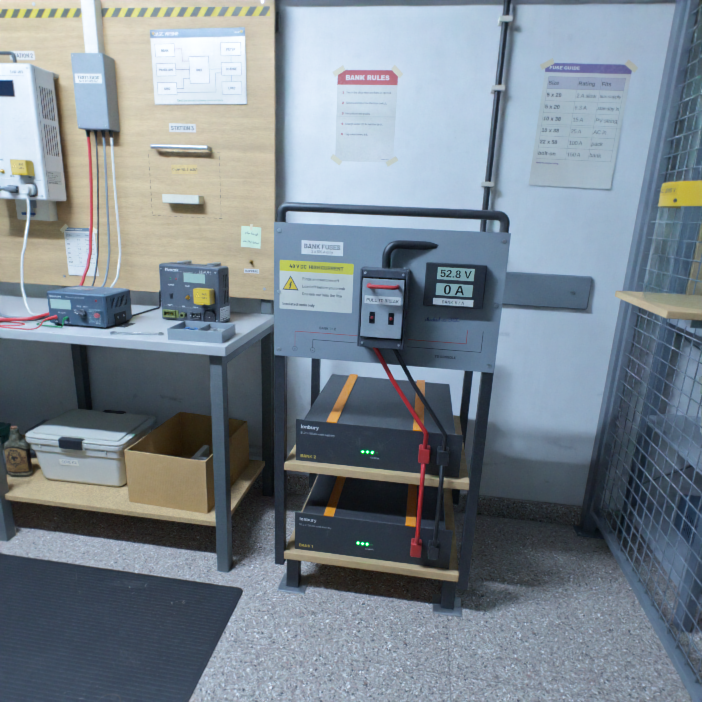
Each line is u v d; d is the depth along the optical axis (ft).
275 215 5.996
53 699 4.031
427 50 5.495
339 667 4.441
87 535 6.055
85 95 5.683
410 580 5.541
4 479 5.759
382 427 4.676
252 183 5.898
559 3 5.210
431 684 4.318
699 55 4.666
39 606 4.949
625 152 5.477
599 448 6.196
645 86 5.291
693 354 5.922
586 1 5.172
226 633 4.745
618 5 5.141
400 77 5.603
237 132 5.772
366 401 5.317
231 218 6.042
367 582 5.482
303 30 5.620
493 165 5.700
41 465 6.029
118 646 4.538
